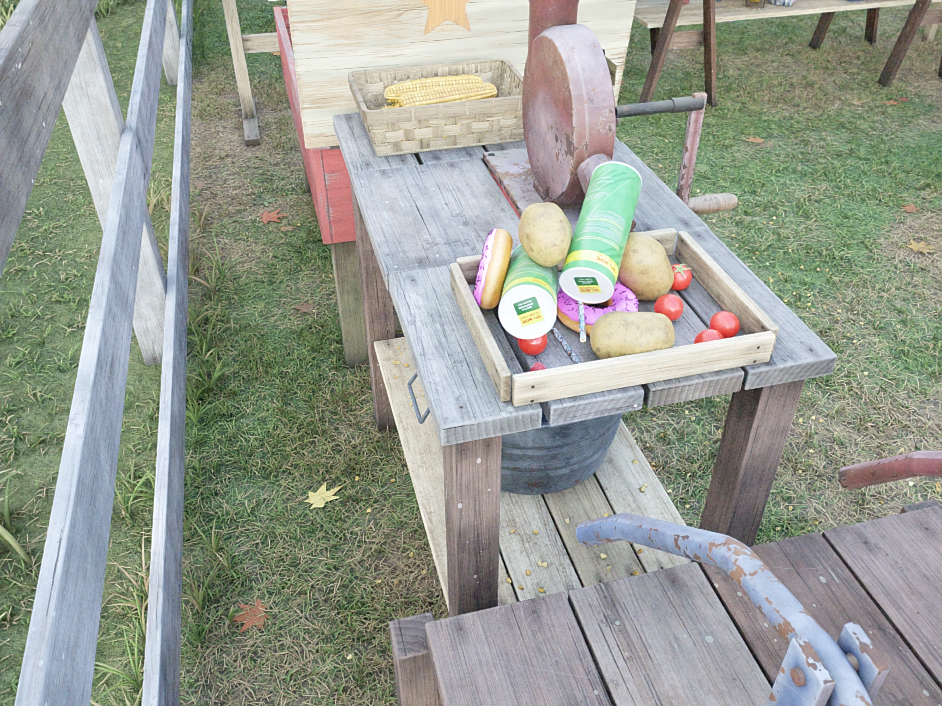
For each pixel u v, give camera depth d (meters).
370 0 1.598
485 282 1.013
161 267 2.146
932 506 1.044
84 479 1.056
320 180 1.873
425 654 0.885
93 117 1.833
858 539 0.965
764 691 0.814
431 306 1.085
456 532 1.042
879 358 2.245
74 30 1.450
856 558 0.943
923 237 2.768
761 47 4.359
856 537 0.967
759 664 0.844
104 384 1.240
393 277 1.143
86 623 0.970
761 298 1.097
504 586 1.335
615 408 0.952
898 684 0.820
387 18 1.632
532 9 1.202
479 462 0.976
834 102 3.766
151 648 1.323
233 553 1.736
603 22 1.759
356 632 1.576
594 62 1.114
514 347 1.041
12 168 0.975
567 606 0.893
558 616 0.883
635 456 1.569
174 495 1.660
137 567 1.624
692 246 1.129
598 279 0.974
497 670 0.833
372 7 1.609
